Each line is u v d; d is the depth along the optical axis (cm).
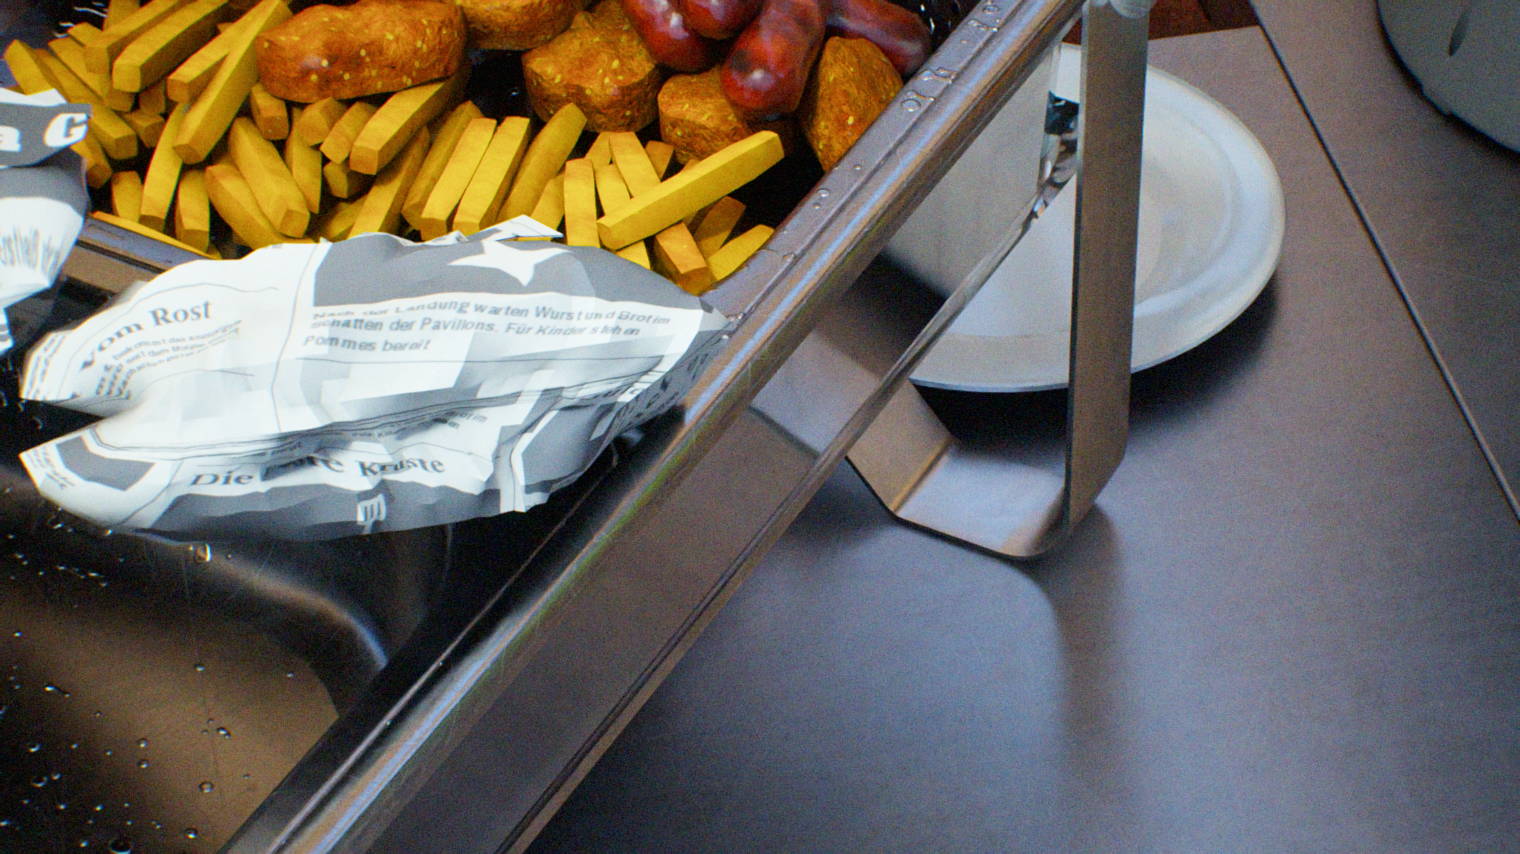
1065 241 120.8
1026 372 114.3
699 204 92.6
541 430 74.1
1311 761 103.5
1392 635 107.3
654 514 82.0
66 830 80.4
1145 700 105.5
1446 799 102.3
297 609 85.1
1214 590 108.9
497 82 101.5
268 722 82.8
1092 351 104.8
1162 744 104.1
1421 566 109.5
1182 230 120.5
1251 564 109.7
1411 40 128.0
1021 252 120.4
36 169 78.1
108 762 82.0
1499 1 123.8
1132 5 96.8
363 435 73.3
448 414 73.9
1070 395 104.7
